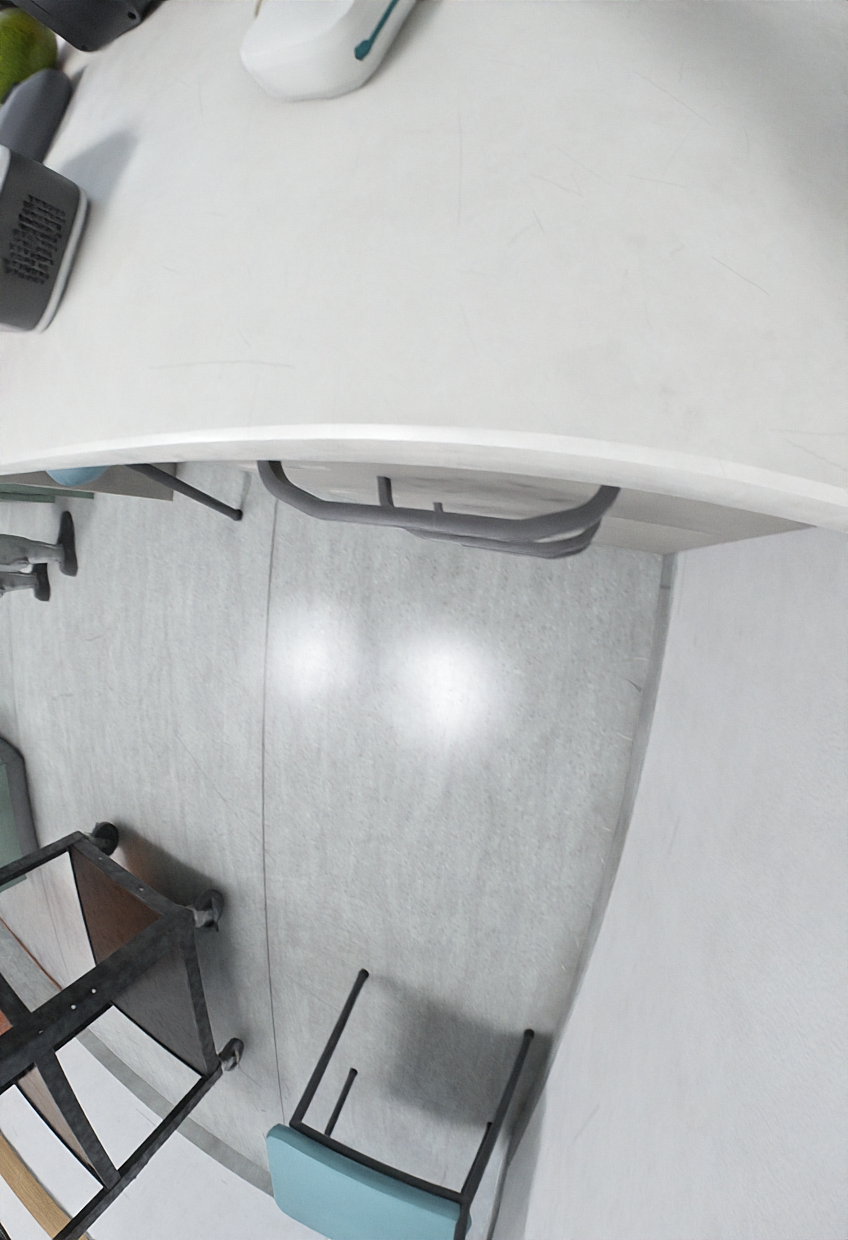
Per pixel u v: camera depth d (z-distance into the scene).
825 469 0.069
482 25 0.078
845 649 0.190
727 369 0.074
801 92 0.056
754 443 0.074
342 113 0.093
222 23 0.105
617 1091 0.360
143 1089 1.551
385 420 0.096
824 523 0.083
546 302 0.084
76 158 0.136
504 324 0.087
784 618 0.274
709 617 0.461
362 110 0.091
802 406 0.069
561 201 0.080
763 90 0.059
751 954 0.217
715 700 0.404
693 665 0.501
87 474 0.507
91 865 1.084
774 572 0.298
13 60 0.115
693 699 0.480
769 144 0.062
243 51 0.077
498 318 0.087
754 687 0.313
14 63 0.117
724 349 0.073
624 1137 0.290
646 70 0.068
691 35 0.062
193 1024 1.013
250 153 0.103
